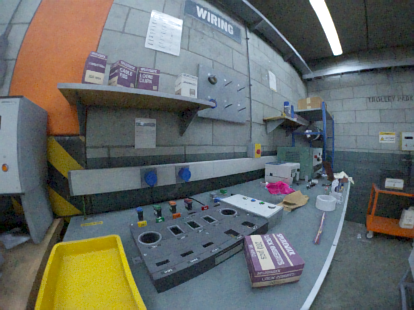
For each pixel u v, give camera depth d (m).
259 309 0.185
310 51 1.871
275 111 1.477
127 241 0.383
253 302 0.203
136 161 0.669
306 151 1.153
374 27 0.890
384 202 1.347
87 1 0.378
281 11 1.197
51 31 0.317
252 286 0.237
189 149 0.856
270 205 0.544
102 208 0.564
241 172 1.086
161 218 0.455
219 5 0.926
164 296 0.214
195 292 0.233
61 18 0.327
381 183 1.159
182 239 0.364
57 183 0.434
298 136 1.947
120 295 0.190
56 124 0.423
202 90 0.867
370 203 1.484
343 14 0.941
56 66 0.381
